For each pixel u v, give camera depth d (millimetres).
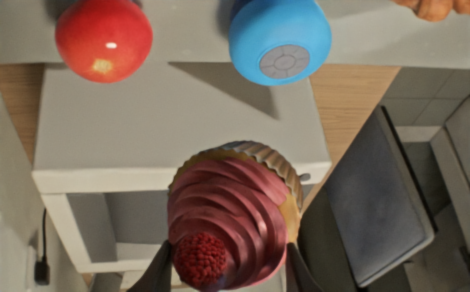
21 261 761
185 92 555
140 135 513
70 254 682
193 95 554
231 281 181
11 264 700
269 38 344
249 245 178
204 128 531
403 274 2223
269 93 574
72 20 317
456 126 2267
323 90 767
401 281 2200
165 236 732
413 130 2403
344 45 439
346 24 415
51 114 509
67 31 319
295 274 168
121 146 501
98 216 575
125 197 610
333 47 440
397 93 2094
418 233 1100
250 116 550
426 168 2842
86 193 519
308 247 2291
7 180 703
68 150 488
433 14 344
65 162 480
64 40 322
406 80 2015
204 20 391
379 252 1267
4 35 371
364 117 854
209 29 401
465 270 3266
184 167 208
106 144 500
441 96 2160
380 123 1238
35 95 683
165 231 714
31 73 641
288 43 347
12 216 723
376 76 750
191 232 178
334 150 949
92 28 314
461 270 3313
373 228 1291
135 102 535
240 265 178
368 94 792
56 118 507
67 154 485
